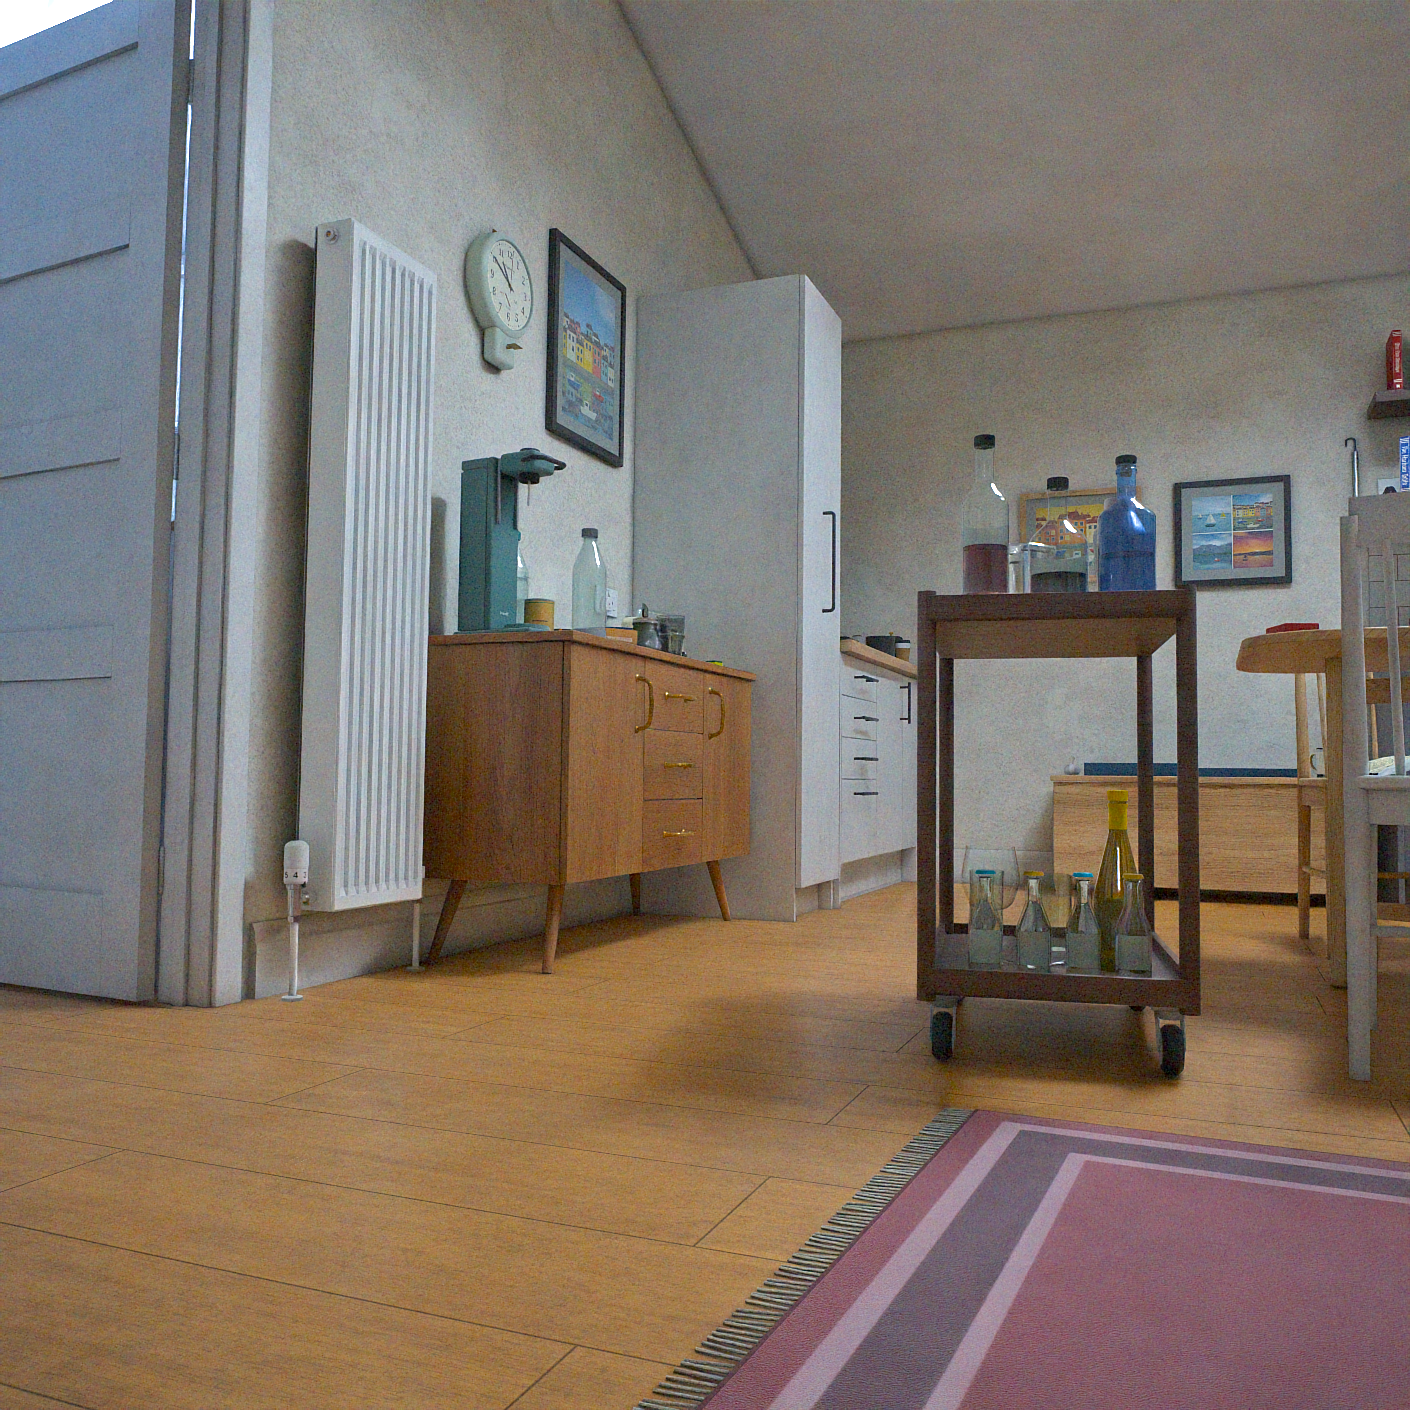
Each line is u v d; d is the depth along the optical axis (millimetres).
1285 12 3715
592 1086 1746
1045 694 5124
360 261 2527
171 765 2351
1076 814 4659
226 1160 1393
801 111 4306
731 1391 874
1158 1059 1955
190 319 2398
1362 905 1855
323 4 2620
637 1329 981
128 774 2337
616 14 3953
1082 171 4415
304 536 2549
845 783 4225
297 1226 1194
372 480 2546
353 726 2481
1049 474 5169
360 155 2732
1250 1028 2207
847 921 3783
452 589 3053
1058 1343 954
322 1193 1289
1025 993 1874
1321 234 4566
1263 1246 1157
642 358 4053
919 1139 1503
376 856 2554
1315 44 3807
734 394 3921
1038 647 2305
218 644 2324
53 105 2584
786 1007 2362
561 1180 1340
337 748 2438
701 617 3920
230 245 2370
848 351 5536
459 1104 1643
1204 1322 993
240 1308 1010
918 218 4741
